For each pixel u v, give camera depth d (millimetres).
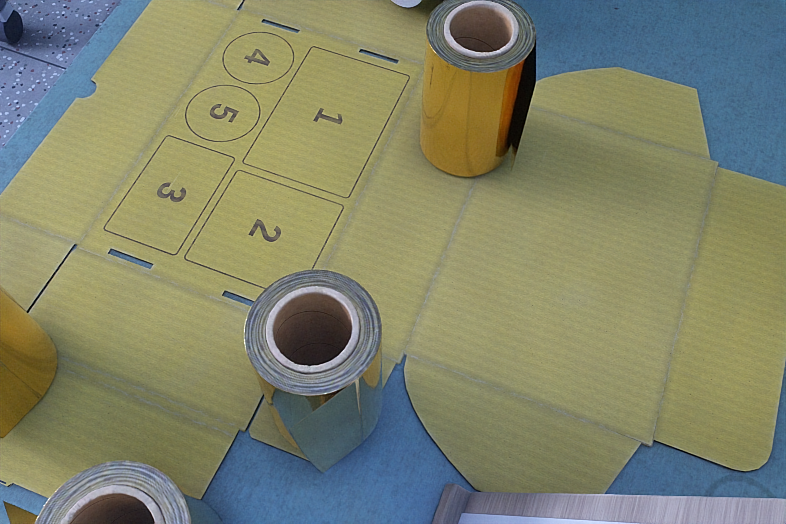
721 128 658
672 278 584
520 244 597
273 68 682
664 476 515
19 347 488
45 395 535
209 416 529
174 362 548
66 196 615
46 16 1760
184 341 556
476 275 584
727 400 538
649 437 525
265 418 529
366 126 652
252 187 621
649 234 603
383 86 674
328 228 603
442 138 593
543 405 535
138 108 659
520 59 525
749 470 515
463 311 569
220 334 558
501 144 602
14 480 507
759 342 560
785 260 593
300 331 473
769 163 641
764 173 636
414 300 573
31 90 1656
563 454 519
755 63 694
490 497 470
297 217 607
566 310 570
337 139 645
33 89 1657
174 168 629
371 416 492
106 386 539
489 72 520
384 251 593
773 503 315
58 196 615
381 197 617
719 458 519
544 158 638
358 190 621
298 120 655
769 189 624
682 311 571
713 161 638
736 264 591
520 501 445
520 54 527
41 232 599
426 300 574
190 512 383
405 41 700
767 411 535
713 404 537
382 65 685
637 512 369
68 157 633
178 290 575
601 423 529
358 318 426
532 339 559
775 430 532
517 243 598
